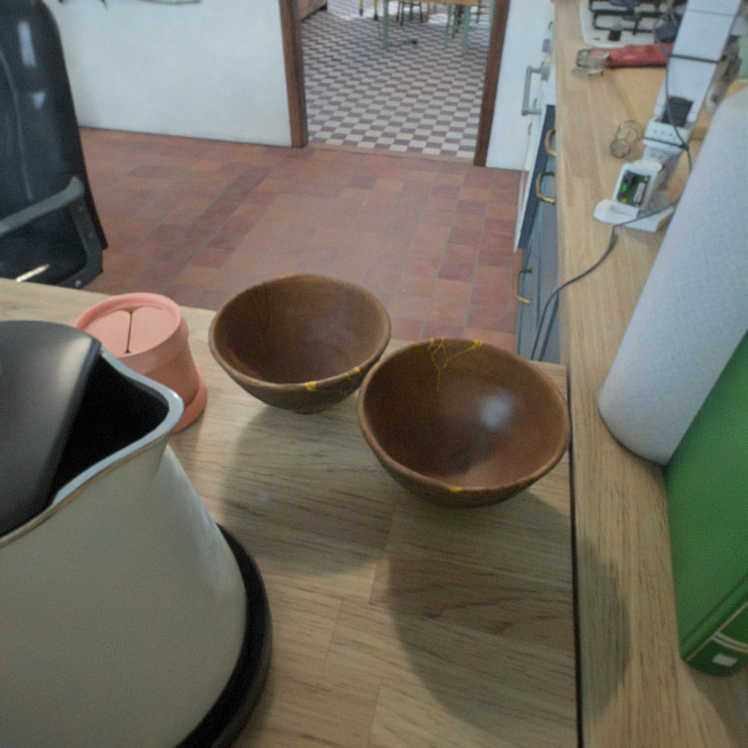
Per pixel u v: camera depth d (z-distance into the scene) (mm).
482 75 4442
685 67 680
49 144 1270
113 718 241
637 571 390
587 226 754
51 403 201
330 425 487
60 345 223
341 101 3947
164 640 245
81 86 3375
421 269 2349
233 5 2882
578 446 472
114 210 2716
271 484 441
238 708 305
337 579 384
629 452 468
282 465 455
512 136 2997
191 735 290
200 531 264
